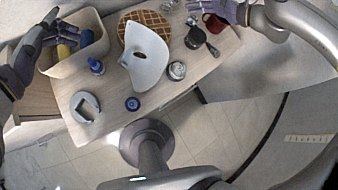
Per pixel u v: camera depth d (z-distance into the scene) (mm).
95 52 294
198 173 283
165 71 355
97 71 312
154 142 893
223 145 1024
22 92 117
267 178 443
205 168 311
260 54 376
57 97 318
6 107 85
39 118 258
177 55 371
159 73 292
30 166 800
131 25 292
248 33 394
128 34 307
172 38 386
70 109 290
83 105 318
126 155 944
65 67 274
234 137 1046
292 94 1009
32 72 148
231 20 225
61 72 282
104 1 344
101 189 262
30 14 208
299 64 183
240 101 1164
